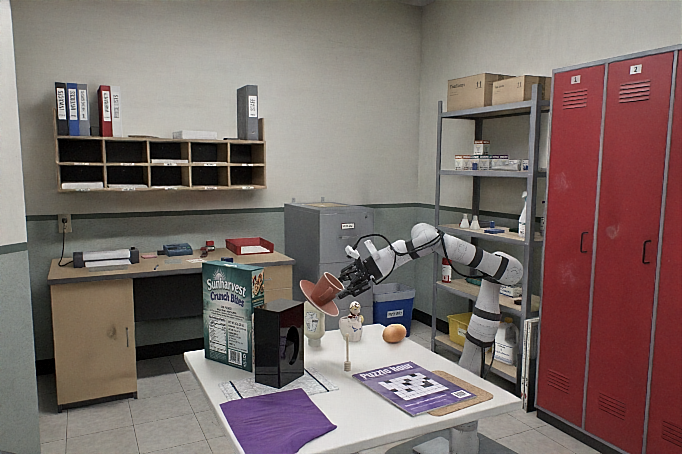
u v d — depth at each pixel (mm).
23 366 2165
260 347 1410
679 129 2061
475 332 1736
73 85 2996
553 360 2672
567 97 2518
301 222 3634
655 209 2162
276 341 1379
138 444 2530
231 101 3681
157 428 2683
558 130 2574
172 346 3690
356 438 1155
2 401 2085
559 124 2567
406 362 1572
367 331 1893
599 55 2860
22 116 3150
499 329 3274
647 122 2174
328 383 1433
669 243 2118
